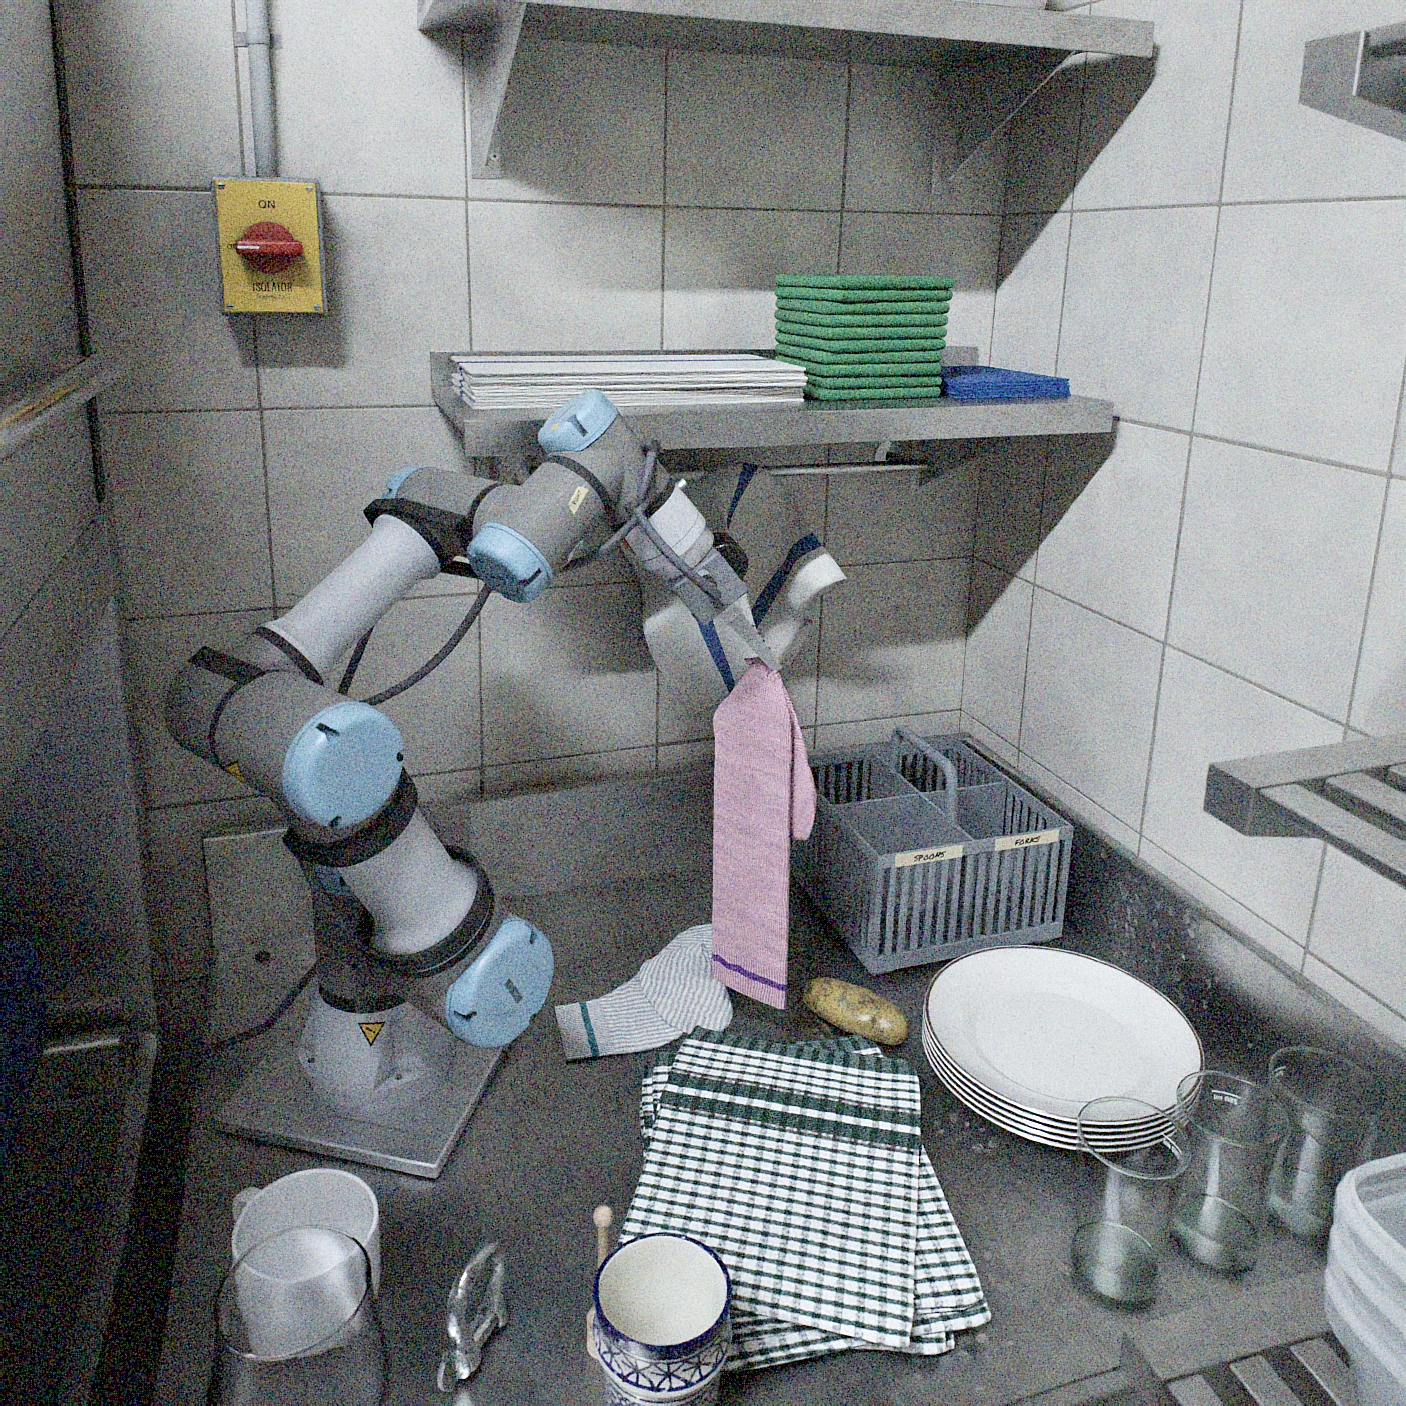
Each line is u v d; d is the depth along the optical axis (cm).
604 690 123.8
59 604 78.5
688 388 99.7
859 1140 84.0
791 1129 84.9
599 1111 91.8
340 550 111.4
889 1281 72.3
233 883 111.8
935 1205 79.0
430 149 105.5
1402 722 82.0
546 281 111.6
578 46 107.5
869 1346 70.7
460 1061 95.1
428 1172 84.2
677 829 126.2
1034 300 121.0
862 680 134.0
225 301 97.8
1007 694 129.8
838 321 102.1
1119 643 111.2
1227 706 98.3
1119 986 101.8
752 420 95.8
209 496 106.5
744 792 95.3
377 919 76.6
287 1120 88.1
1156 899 105.7
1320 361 87.2
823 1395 68.6
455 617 116.6
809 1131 84.8
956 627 136.4
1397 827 47.7
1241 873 97.7
